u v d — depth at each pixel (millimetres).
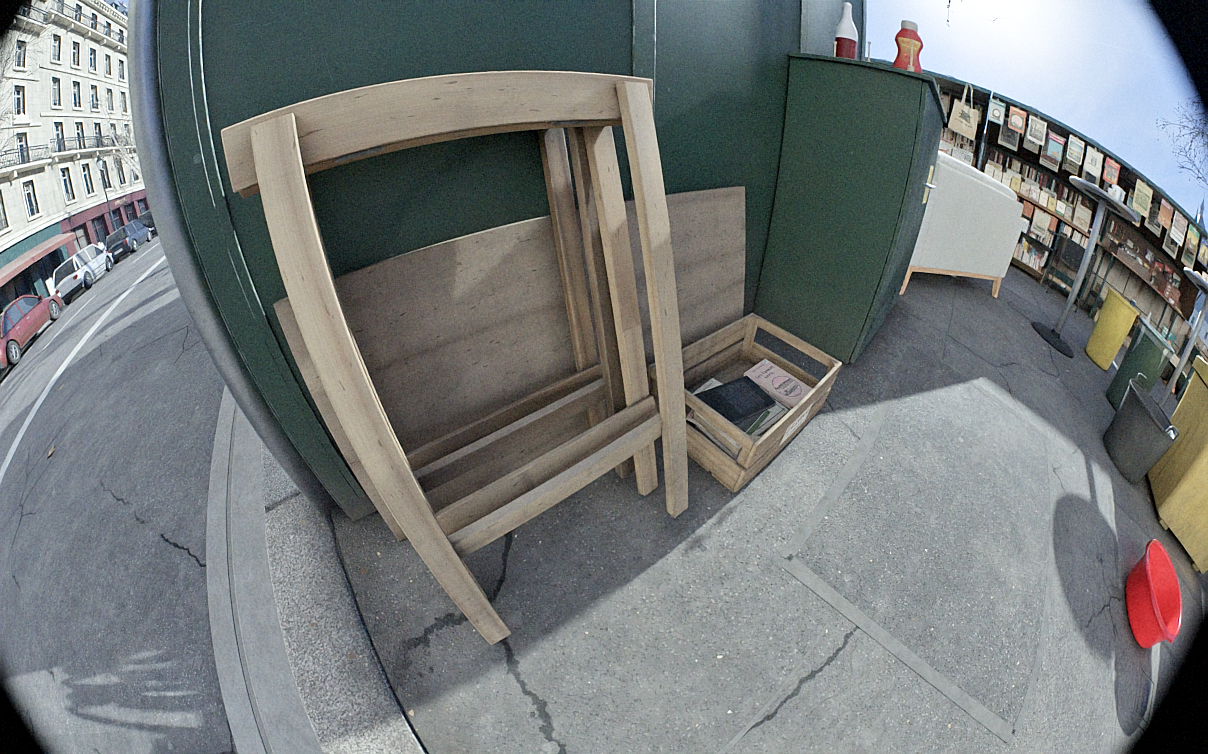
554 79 346
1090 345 1078
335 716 348
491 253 586
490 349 643
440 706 404
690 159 782
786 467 782
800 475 760
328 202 407
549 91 351
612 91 395
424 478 506
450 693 425
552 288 679
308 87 309
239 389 443
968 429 802
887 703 329
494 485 507
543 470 545
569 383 692
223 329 397
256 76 255
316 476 616
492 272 598
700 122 741
